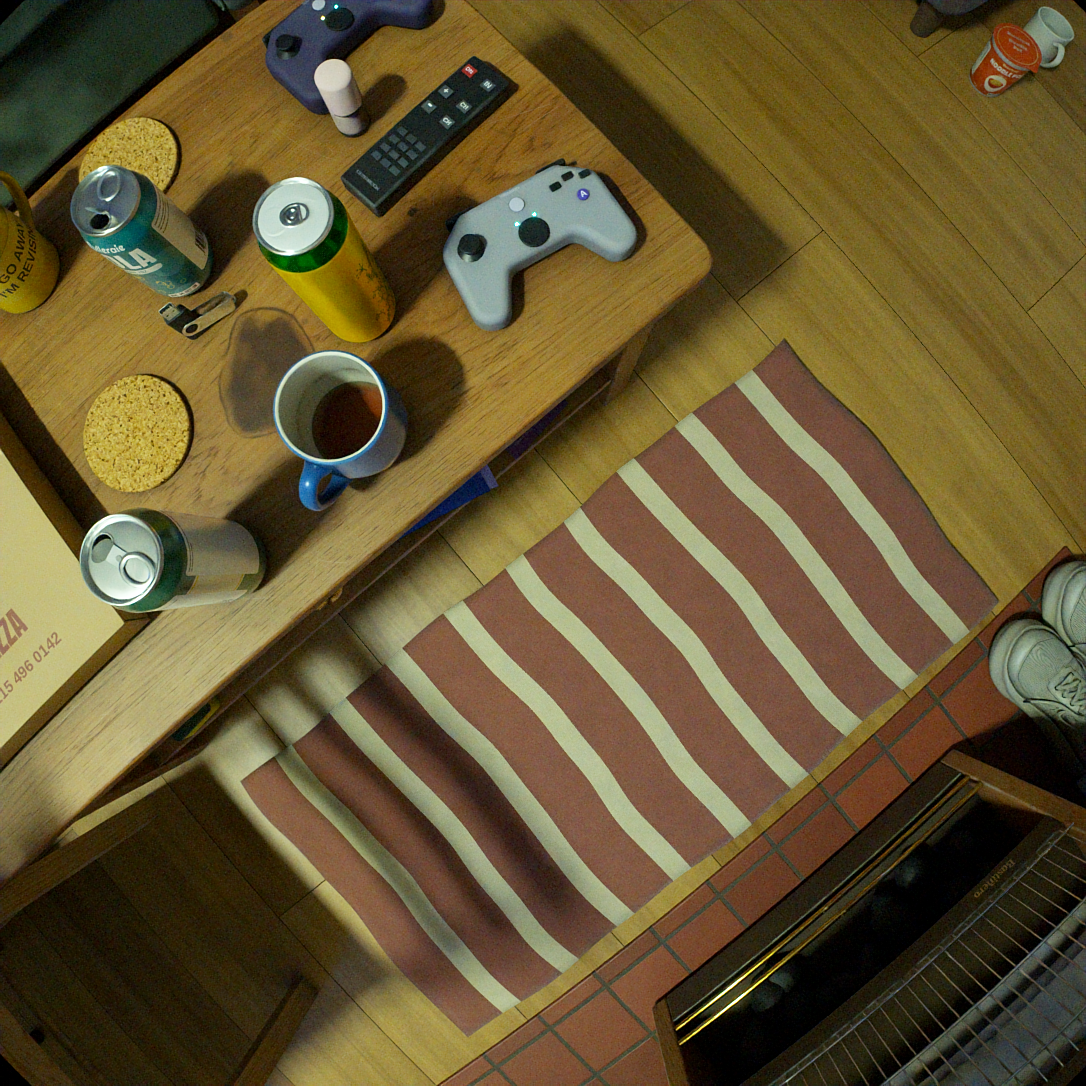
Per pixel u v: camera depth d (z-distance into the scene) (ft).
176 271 1.569
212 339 1.714
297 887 3.040
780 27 3.212
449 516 2.677
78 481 1.699
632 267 1.721
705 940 3.013
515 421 1.705
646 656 3.065
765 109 3.191
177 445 1.683
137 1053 2.999
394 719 3.040
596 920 3.003
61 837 3.045
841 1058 2.112
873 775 3.043
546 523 3.108
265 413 1.704
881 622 3.065
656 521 3.081
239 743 3.067
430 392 1.708
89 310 1.717
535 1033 2.993
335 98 1.554
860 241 3.164
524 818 3.032
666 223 1.726
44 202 1.731
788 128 3.187
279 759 3.031
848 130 3.188
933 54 3.210
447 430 1.704
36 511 1.554
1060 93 3.207
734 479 3.094
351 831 3.021
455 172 1.732
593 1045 2.991
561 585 3.065
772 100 3.193
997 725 3.052
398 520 1.695
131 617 1.587
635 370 3.137
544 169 1.658
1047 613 2.999
